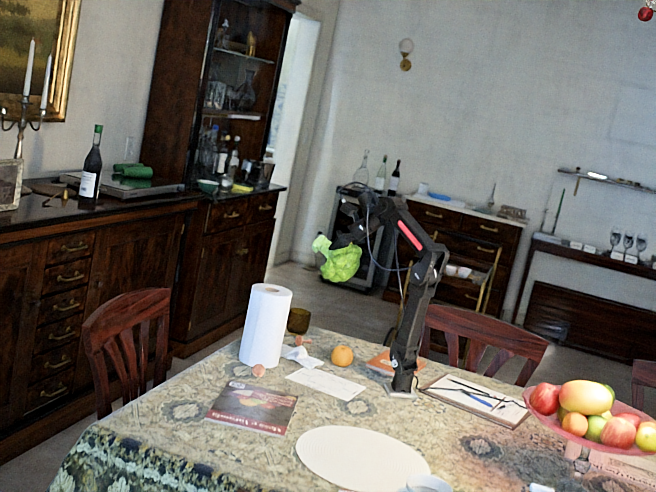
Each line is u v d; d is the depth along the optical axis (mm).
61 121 3438
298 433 1987
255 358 2358
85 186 3146
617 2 6142
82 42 3540
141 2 3904
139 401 1960
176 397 2039
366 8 6696
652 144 6204
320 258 7100
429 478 1746
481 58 6484
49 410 3161
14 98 3167
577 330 6267
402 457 1970
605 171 6328
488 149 6563
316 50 6452
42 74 3304
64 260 3038
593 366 5891
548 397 1927
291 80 6526
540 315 6333
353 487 1769
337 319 5671
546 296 6300
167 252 3855
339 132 6903
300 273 6769
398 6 6618
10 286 2771
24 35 3142
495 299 6229
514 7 6360
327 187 6999
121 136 4038
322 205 7034
